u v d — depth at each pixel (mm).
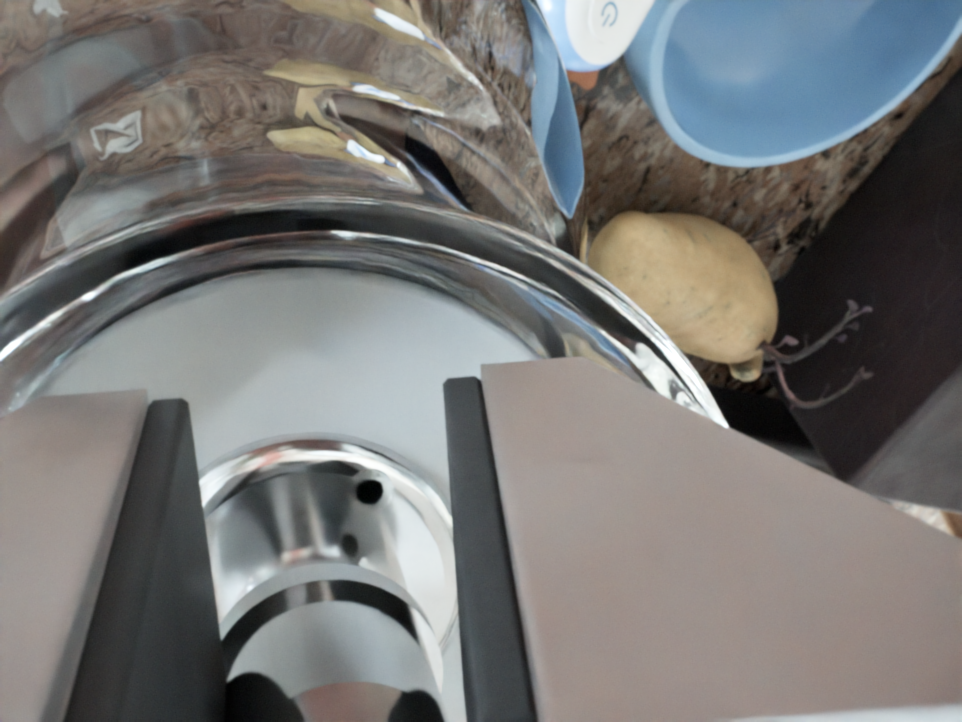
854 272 704
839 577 64
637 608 63
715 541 67
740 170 679
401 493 106
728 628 61
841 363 702
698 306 643
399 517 106
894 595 63
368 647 90
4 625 64
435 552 107
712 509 70
